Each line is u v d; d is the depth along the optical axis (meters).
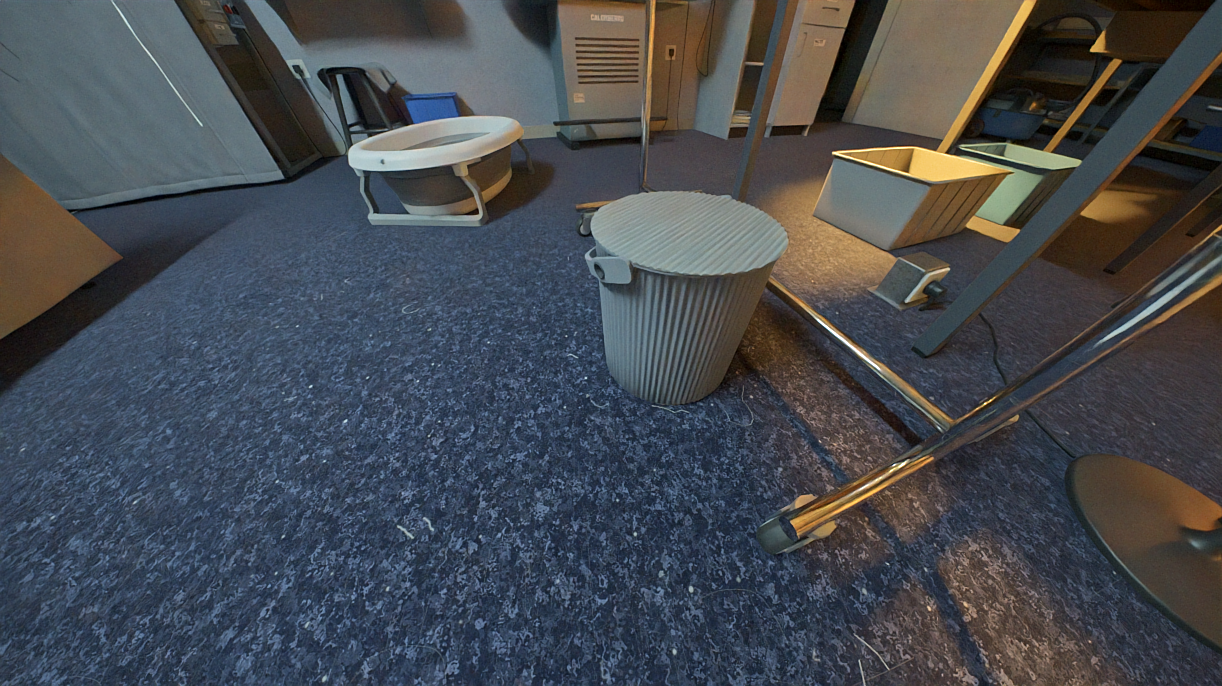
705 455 0.447
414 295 0.743
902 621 0.305
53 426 0.461
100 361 0.573
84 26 0.957
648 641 0.300
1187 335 0.644
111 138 1.150
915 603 0.315
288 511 0.383
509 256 0.887
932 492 0.402
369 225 1.059
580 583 0.335
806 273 0.826
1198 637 0.267
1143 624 0.284
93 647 0.274
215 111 1.218
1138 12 0.925
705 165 1.655
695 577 0.339
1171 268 0.169
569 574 0.341
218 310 0.700
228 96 1.206
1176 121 2.283
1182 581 0.296
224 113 1.232
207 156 1.291
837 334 0.425
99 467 0.414
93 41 0.985
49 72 0.986
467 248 0.925
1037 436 0.460
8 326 0.568
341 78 1.667
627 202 0.456
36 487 0.388
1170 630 0.278
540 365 0.576
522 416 0.495
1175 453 0.428
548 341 0.625
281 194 1.334
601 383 0.545
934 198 0.822
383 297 0.737
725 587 0.332
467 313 0.691
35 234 0.634
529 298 0.734
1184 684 0.247
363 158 0.864
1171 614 0.282
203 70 1.136
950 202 0.868
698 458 0.444
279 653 0.284
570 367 0.573
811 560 0.349
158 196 1.372
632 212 0.431
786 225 1.065
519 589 0.331
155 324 0.661
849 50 4.354
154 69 1.082
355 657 0.286
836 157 0.985
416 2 1.574
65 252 0.682
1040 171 0.976
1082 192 0.354
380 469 0.428
